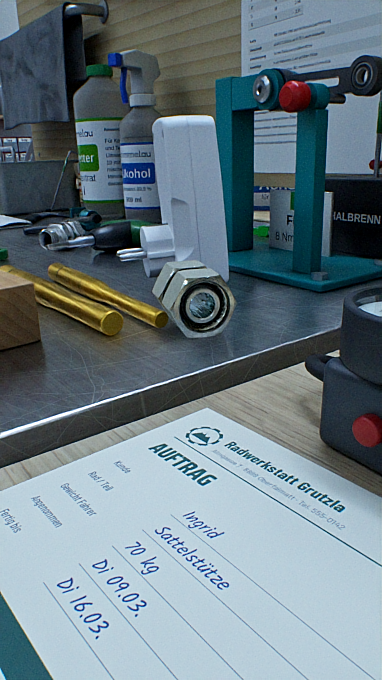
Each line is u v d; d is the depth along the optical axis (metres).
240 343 0.265
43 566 0.123
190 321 0.283
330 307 0.320
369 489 0.148
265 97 0.394
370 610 0.109
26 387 0.222
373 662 0.098
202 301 0.294
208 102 0.686
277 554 0.125
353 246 0.475
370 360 0.139
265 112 0.609
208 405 0.201
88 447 0.175
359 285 0.369
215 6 0.637
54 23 0.852
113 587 0.117
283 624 0.106
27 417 0.196
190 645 0.102
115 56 0.652
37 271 0.450
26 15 1.079
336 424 0.161
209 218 0.356
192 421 0.188
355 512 0.138
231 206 0.461
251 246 0.485
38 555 0.127
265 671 0.097
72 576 0.120
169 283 0.287
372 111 0.499
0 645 0.104
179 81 0.725
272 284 0.379
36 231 0.672
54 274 0.397
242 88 0.418
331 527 0.133
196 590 0.115
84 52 0.919
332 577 0.117
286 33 0.560
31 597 0.115
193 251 0.360
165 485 0.152
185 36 0.694
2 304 0.260
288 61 0.566
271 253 0.461
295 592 0.114
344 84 0.354
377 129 0.464
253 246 0.498
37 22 0.906
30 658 0.101
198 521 0.137
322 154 0.356
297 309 0.318
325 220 0.432
